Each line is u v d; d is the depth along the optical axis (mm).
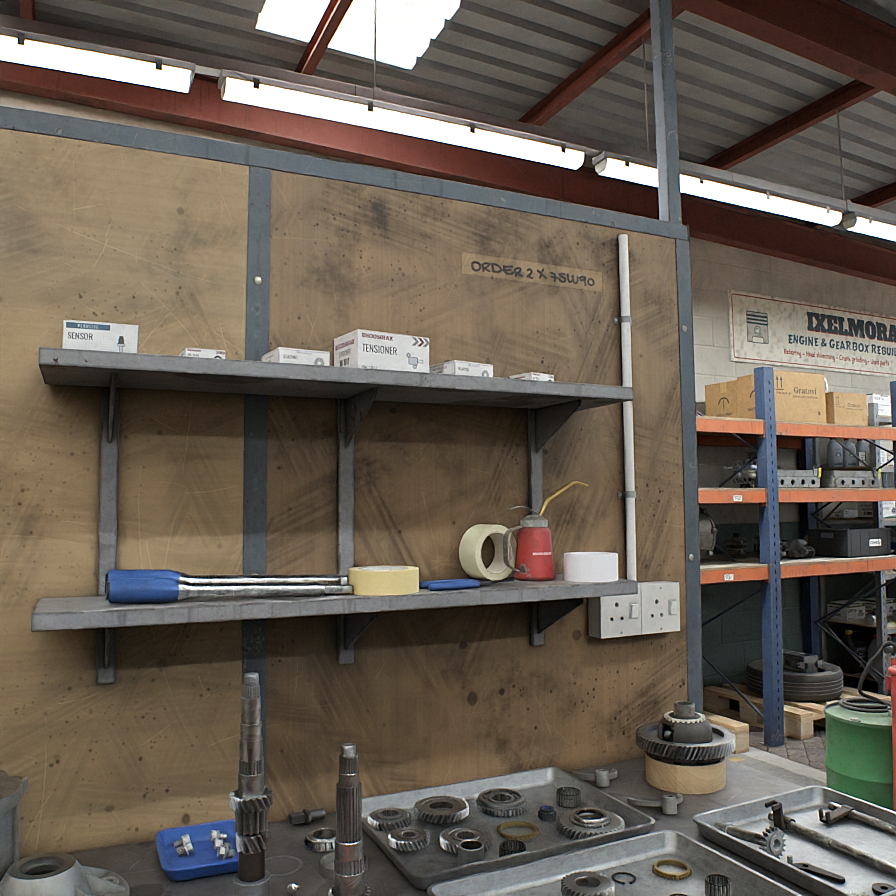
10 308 1226
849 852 1151
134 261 1311
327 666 1401
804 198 3865
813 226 5712
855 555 4695
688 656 1742
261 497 1372
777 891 1019
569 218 1692
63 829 1203
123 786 1245
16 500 1211
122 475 1280
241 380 1215
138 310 1308
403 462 1490
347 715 1410
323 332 1442
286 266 1421
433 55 3893
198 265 1355
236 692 1331
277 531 1381
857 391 5956
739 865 1085
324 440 1429
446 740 1487
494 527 1486
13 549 1204
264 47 3849
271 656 1361
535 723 1570
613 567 1446
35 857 987
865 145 4643
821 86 4023
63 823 1204
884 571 5143
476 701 1519
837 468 5523
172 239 1339
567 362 1662
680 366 1790
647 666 1695
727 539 4857
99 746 1235
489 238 1604
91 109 3777
